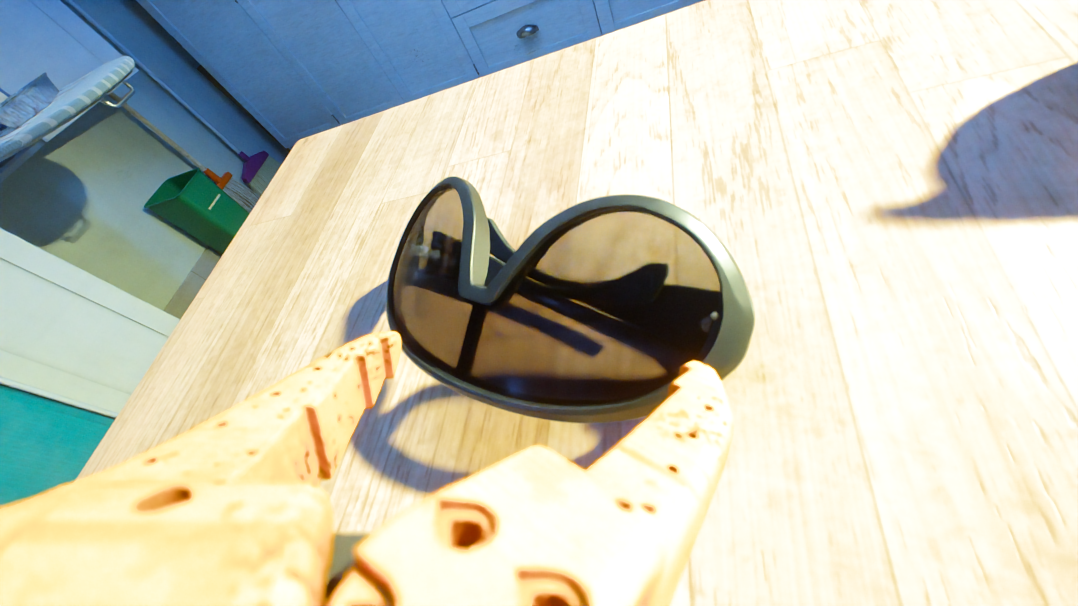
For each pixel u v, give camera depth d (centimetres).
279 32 204.5
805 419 11.6
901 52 17.1
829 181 15.2
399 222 24.3
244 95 236.7
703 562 10.8
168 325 158.9
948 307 11.7
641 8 176.0
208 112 238.5
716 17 23.3
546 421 14.4
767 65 19.7
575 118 23.2
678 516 5.6
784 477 11.1
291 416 7.2
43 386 128.5
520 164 22.8
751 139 17.6
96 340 140.9
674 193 17.7
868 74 17.1
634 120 21.2
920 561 9.3
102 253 191.5
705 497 6.4
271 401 7.6
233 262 29.4
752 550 10.5
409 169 27.1
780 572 10.1
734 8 23.1
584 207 12.7
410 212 24.4
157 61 218.2
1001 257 11.9
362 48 204.8
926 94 15.6
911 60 16.7
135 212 203.9
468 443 15.1
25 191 171.7
